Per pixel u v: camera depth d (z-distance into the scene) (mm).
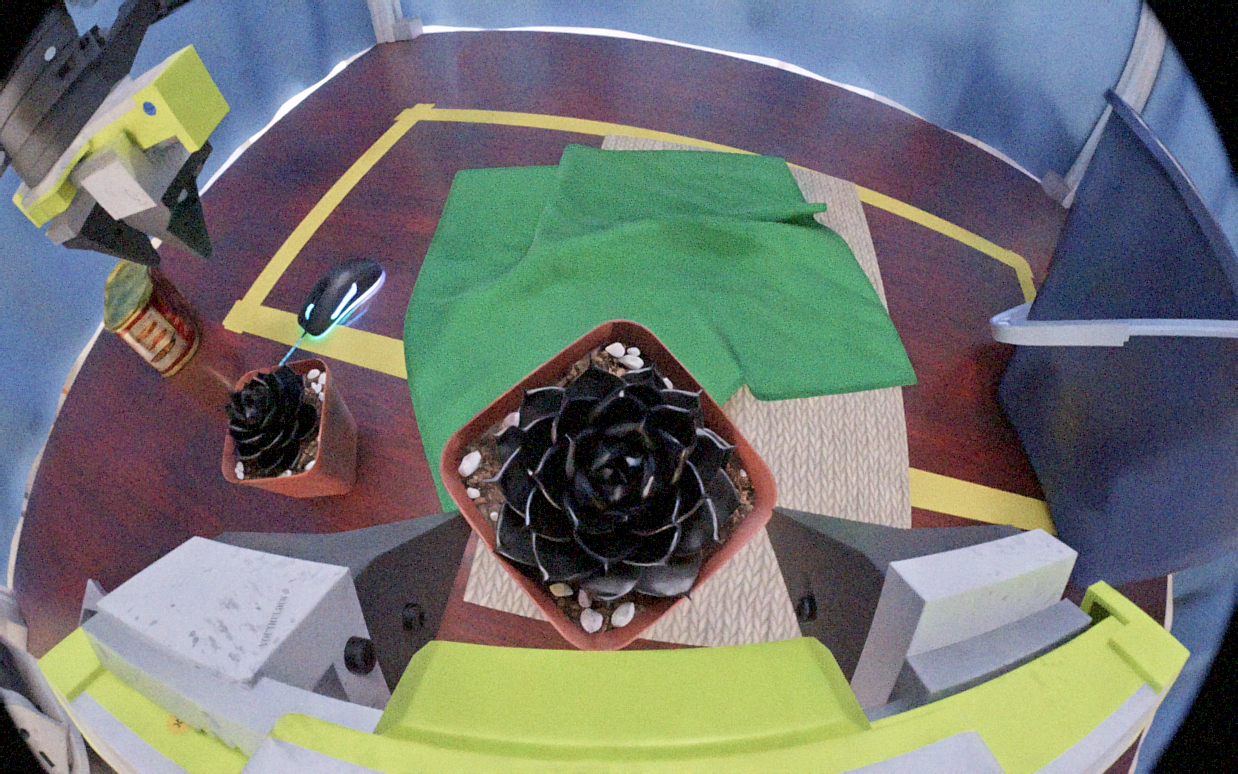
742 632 223
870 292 333
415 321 317
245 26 369
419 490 262
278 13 407
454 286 332
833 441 275
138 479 252
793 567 97
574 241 306
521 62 528
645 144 417
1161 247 107
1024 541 54
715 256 340
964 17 351
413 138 437
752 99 486
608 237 311
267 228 377
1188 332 89
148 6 81
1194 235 77
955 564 54
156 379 295
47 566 196
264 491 256
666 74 510
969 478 264
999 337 241
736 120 456
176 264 363
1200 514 89
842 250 346
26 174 59
